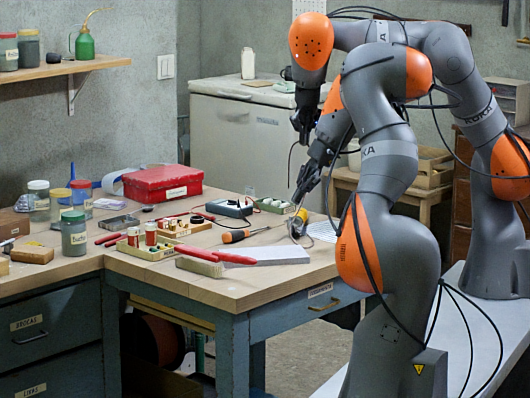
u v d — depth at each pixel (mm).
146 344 3869
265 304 2926
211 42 7029
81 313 3155
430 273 2487
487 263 3351
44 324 3059
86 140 3817
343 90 2630
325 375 4586
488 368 2844
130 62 3649
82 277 3143
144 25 3931
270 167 6004
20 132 3601
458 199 5481
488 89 3218
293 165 5919
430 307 2526
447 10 5783
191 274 2970
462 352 2950
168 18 4012
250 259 2850
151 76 3996
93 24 3758
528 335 3116
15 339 2989
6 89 3532
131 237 3134
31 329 3026
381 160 2535
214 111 6230
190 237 3295
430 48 3128
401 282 2478
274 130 5940
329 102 3017
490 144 3236
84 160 3824
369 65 2591
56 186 3750
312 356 4780
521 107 5389
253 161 6085
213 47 7024
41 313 3045
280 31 6614
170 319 3107
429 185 5631
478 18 5660
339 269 2518
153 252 3118
